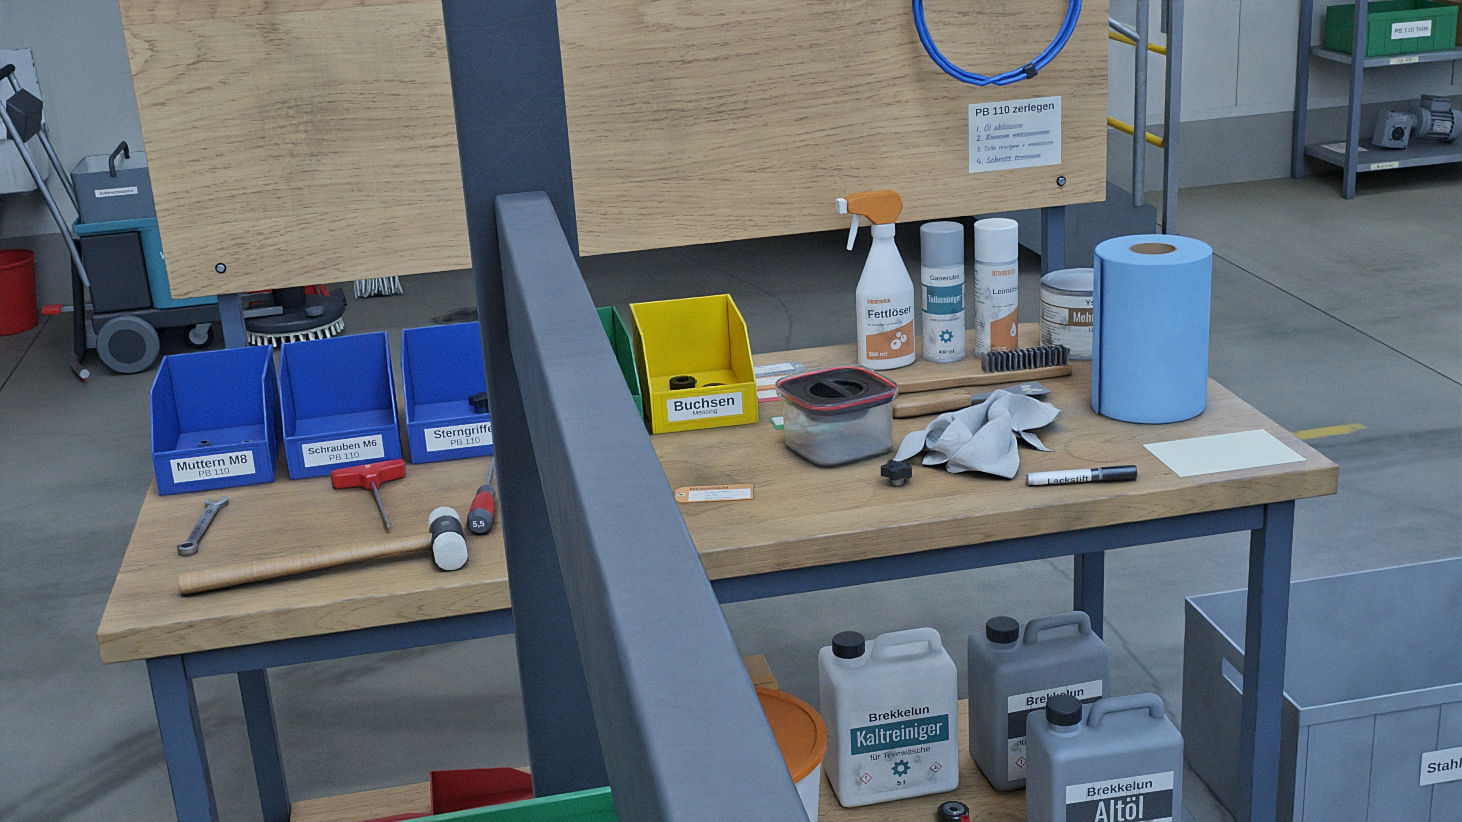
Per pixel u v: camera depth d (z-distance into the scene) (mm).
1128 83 6965
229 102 2328
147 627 1869
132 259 5511
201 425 2444
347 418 2461
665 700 263
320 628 1909
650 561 311
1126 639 3474
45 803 3128
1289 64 7074
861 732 2557
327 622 1908
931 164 2552
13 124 5313
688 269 6401
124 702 3473
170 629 1875
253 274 2412
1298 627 3010
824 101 2488
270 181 2374
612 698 307
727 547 1975
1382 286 5672
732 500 2106
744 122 2476
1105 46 2543
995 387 2439
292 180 2379
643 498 340
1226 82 7047
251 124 2343
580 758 702
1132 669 3356
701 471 2202
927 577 3799
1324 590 2994
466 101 604
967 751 2741
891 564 2061
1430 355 4996
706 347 2552
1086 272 2596
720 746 249
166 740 1950
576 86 2412
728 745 249
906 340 2535
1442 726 2638
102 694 3511
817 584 2050
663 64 2425
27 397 5409
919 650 2603
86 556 4188
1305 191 6981
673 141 2465
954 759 2608
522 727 3284
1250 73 7054
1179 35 5819
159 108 2313
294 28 2312
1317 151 7054
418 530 2075
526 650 680
